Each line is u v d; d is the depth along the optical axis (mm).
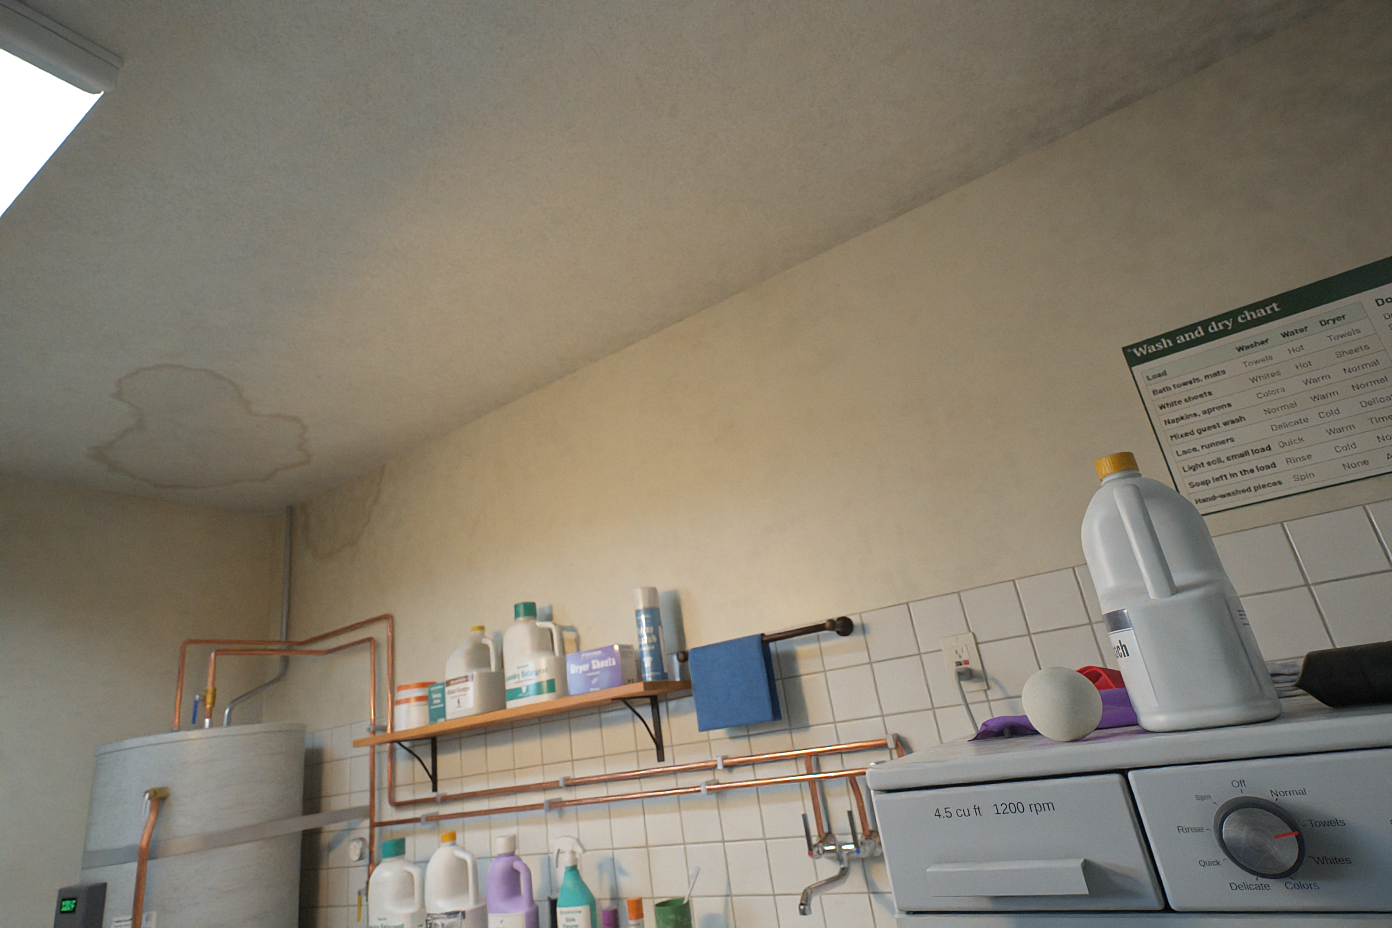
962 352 1668
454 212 1596
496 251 1737
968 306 1683
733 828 1731
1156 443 1424
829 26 1297
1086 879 681
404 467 2727
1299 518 1285
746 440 1935
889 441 1719
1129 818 673
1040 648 1459
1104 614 772
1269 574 1290
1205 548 771
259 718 2875
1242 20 1417
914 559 1630
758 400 1940
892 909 1508
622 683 1846
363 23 1174
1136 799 675
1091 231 1571
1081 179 1605
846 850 1526
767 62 1349
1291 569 1276
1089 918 677
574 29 1234
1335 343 1305
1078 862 672
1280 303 1361
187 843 2052
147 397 2127
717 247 1841
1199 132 1497
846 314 1850
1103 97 1551
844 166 1633
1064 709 747
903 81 1435
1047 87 1502
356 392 2267
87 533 2597
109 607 2585
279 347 1983
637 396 2174
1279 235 1386
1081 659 1417
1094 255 1557
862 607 1672
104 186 1404
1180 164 1504
